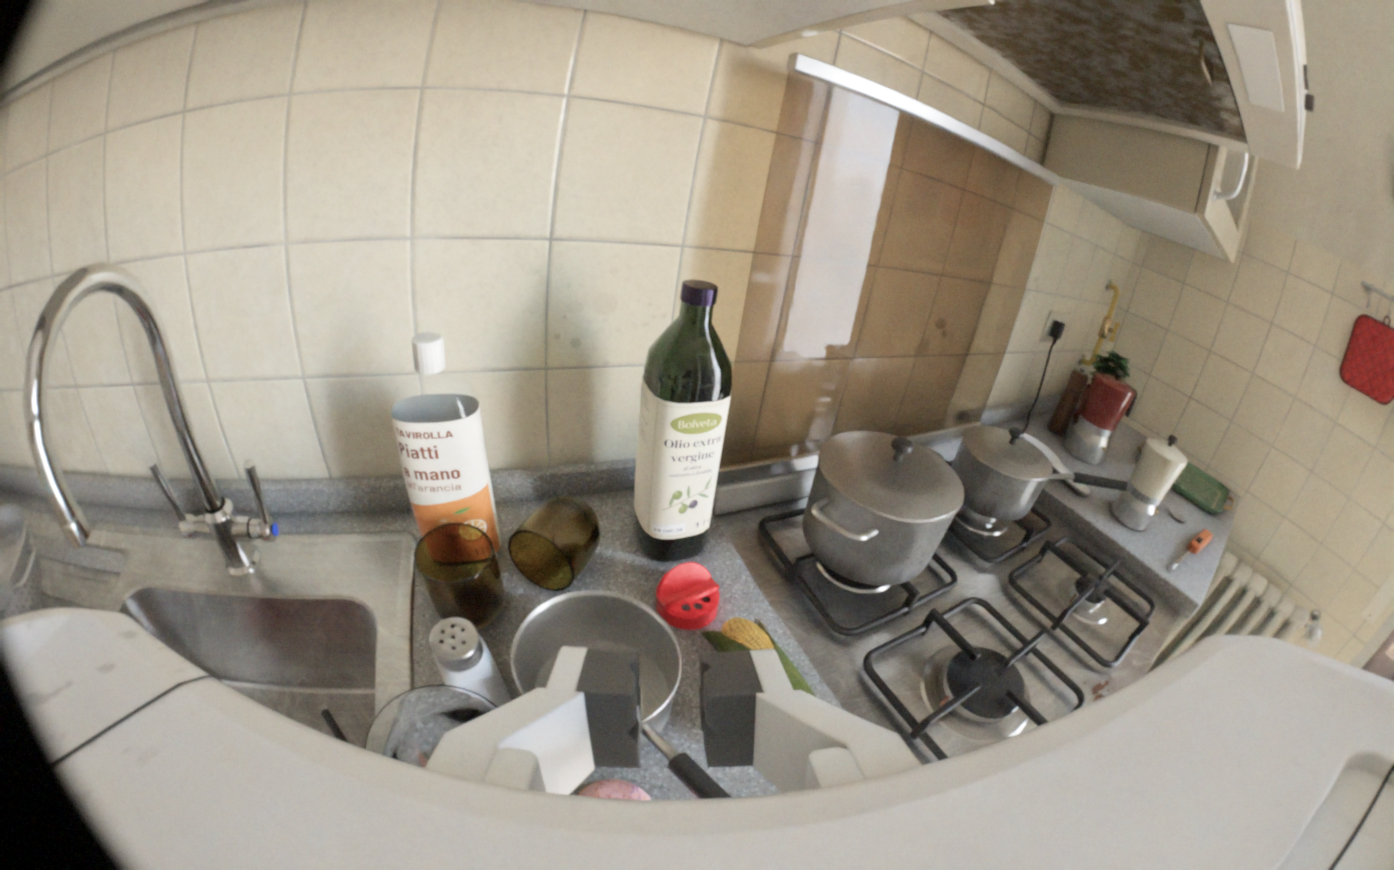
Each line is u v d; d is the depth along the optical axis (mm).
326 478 395
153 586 151
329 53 242
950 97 614
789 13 322
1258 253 839
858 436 586
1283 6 142
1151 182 591
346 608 308
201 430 273
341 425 390
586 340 516
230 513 244
